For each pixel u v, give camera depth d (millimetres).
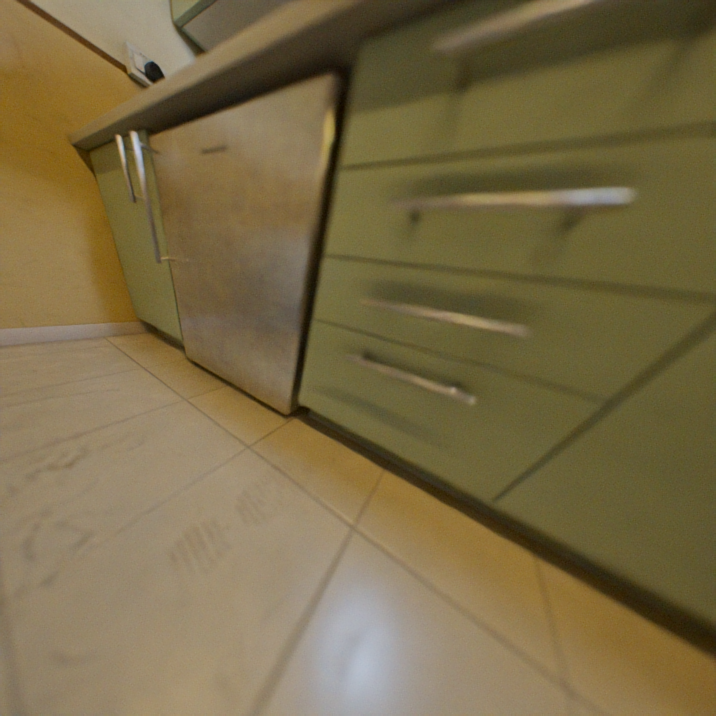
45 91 577
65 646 210
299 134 296
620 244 188
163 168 481
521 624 278
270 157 331
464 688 225
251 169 357
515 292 237
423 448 370
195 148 409
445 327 287
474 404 300
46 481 346
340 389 428
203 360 705
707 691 250
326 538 334
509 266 232
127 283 862
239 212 404
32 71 552
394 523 372
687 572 238
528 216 212
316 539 330
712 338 179
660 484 226
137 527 308
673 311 185
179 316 718
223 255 471
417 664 234
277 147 320
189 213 485
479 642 257
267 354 506
